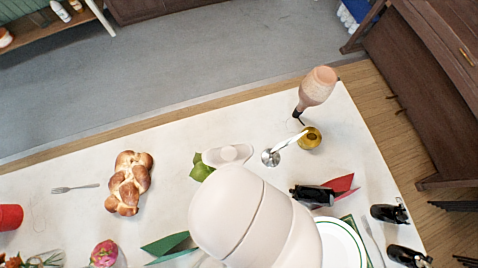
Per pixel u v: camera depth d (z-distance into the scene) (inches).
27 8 61.88
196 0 70.03
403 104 56.97
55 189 22.82
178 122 26.14
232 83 61.98
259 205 4.61
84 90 61.05
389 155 54.21
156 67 64.08
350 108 27.10
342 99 27.59
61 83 62.11
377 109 59.37
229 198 4.38
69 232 21.13
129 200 20.33
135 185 21.33
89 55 66.20
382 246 20.95
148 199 22.70
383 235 21.37
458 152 43.72
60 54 66.68
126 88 61.25
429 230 46.88
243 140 25.34
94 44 68.02
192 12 73.31
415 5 37.23
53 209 21.96
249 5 74.85
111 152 24.62
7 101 59.81
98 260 17.37
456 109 41.89
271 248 4.22
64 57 66.12
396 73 56.27
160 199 22.73
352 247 20.26
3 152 53.33
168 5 68.25
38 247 20.33
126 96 60.22
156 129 25.77
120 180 20.80
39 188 22.79
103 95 60.36
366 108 59.43
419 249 20.69
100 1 63.26
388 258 20.47
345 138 25.54
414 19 38.52
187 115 58.05
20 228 20.96
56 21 60.34
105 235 21.18
